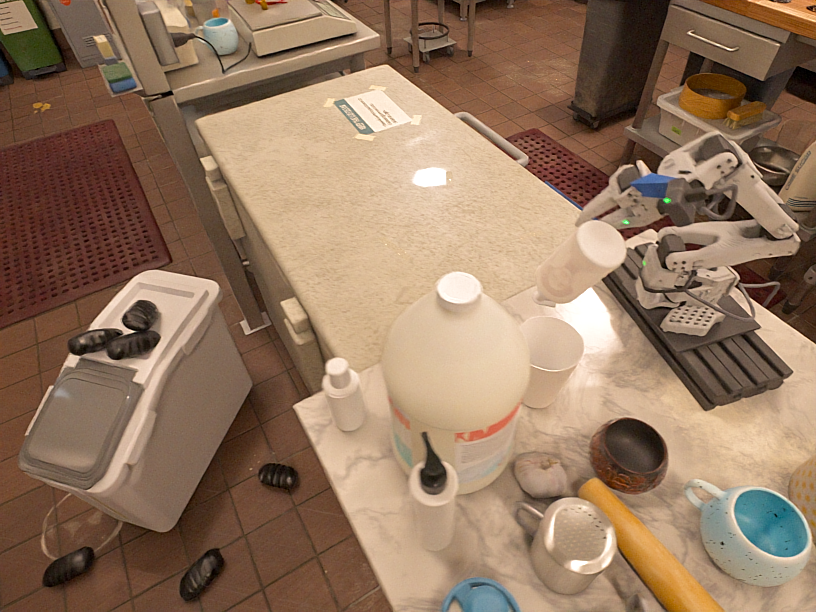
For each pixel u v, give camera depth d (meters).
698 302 0.711
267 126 1.286
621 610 0.533
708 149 0.544
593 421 0.676
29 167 2.773
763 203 0.556
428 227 1.004
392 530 0.595
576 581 0.500
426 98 1.349
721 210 2.327
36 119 3.158
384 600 1.344
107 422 1.169
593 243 0.596
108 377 1.224
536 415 0.685
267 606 1.345
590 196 2.411
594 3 2.411
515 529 0.590
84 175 2.700
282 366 1.852
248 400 1.764
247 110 1.345
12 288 2.157
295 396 1.766
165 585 1.388
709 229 0.638
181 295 1.406
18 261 2.269
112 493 1.162
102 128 3.022
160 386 1.238
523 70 3.330
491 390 0.465
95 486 1.145
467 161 1.149
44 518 1.521
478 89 3.182
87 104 3.262
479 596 0.441
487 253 0.948
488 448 0.534
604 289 0.830
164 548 1.452
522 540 0.582
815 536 0.562
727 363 0.679
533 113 2.963
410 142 1.210
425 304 0.475
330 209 1.054
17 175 2.726
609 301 0.813
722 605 0.532
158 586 1.387
